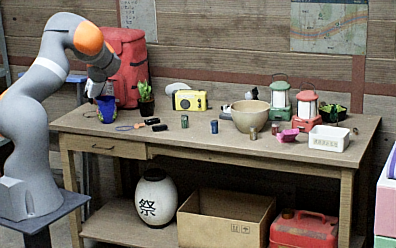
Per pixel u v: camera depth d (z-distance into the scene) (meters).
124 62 3.201
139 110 3.307
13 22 3.778
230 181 3.554
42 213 2.439
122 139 3.035
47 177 2.461
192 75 3.420
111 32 3.222
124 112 3.287
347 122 3.016
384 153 3.146
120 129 3.057
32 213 2.440
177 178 3.690
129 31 3.224
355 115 3.101
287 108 3.040
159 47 3.445
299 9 3.064
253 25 3.190
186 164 3.634
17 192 2.396
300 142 2.810
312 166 2.714
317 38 3.077
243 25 3.211
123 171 3.767
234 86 3.348
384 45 2.968
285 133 2.741
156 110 3.295
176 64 3.439
